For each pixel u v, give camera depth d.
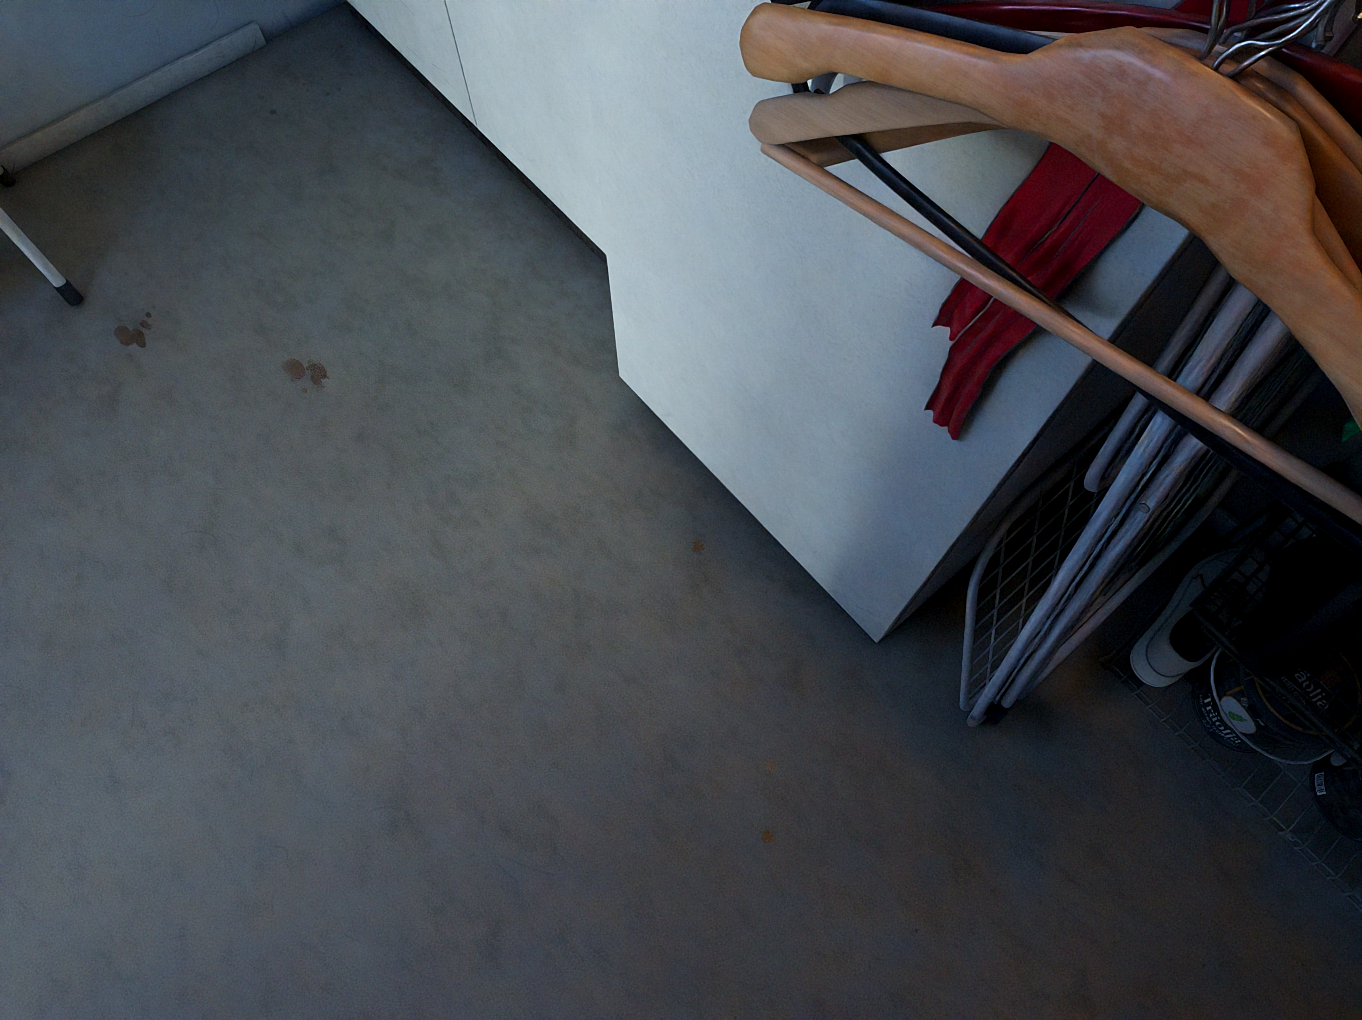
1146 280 0.550
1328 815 1.250
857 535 1.118
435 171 1.819
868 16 0.493
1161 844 1.313
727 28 0.716
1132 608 1.459
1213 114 0.383
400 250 1.737
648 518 1.514
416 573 1.470
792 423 1.067
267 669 1.403
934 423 0.829
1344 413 1.206
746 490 1.332
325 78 1.921
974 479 0.834
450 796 1.329
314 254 1.731
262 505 1.516
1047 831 1.318
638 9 0.796
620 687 1.398
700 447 1.375
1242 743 1.259
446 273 1.716
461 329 1.665
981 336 0.682
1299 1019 1.224
